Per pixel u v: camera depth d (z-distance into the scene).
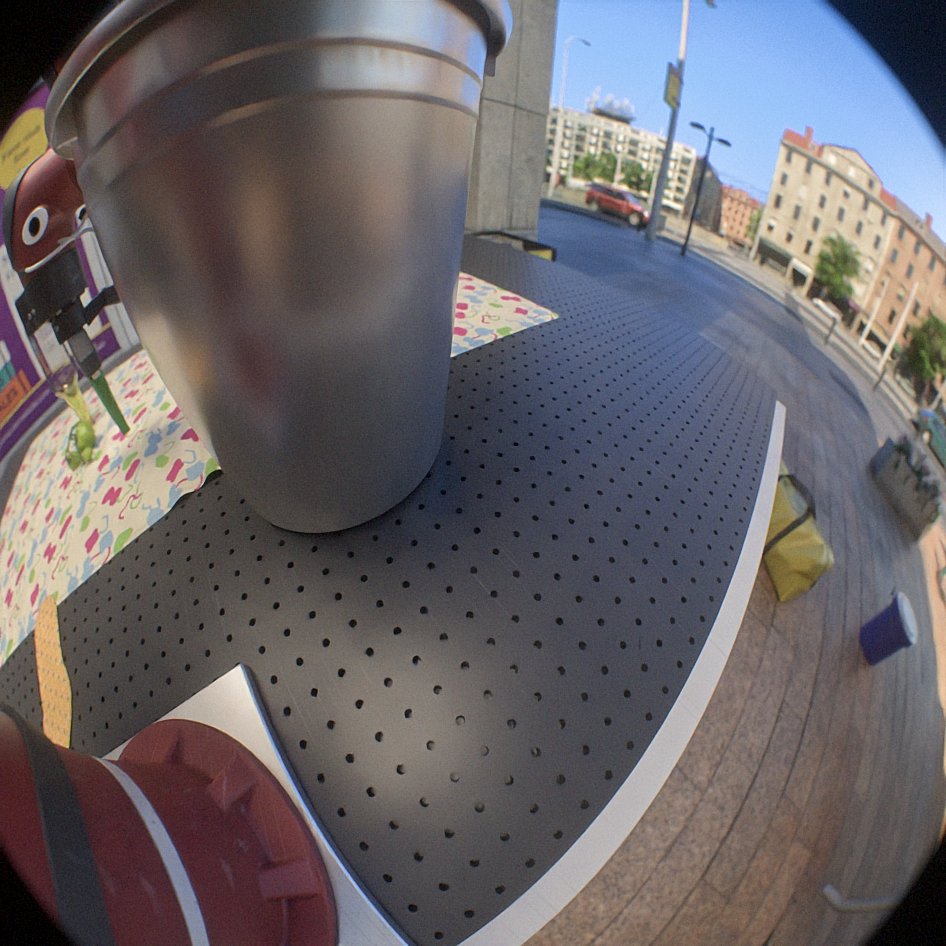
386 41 0.057
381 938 0.088
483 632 0.228
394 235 0.128
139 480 0.291
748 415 0.440
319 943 0.074
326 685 0.196
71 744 0.097
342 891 0.105
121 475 0.296
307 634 0.217
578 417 0.385
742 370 0.558
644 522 0.293
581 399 0.409
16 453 0.321
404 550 0.266
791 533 1.090
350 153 0.087
